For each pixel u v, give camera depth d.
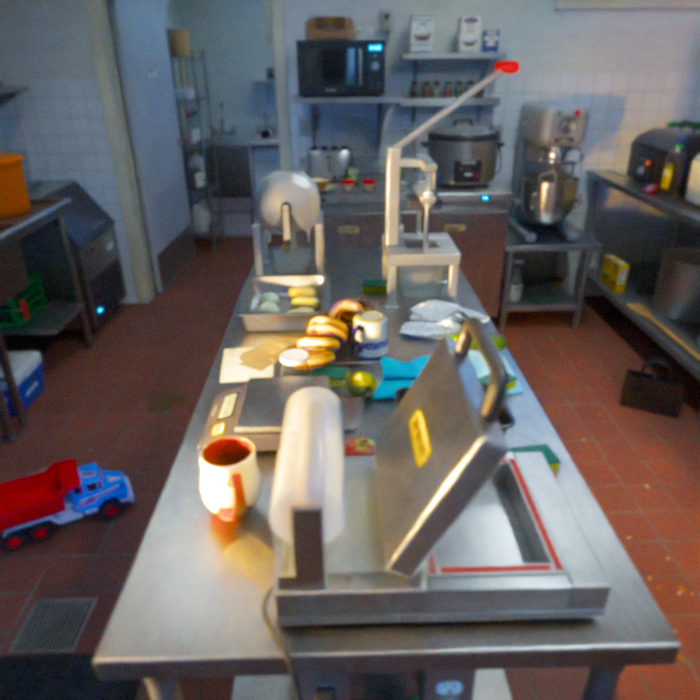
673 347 3.046
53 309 3.435
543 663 0.771
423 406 0.858
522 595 0.764
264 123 5.993
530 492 0.918
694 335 3.173
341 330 1.480
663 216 4.120
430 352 1.524
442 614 0.778
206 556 0.907
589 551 0.813
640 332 3.780
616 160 3.944
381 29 3.532
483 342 0.752
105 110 3.722
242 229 5.856
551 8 3.542
